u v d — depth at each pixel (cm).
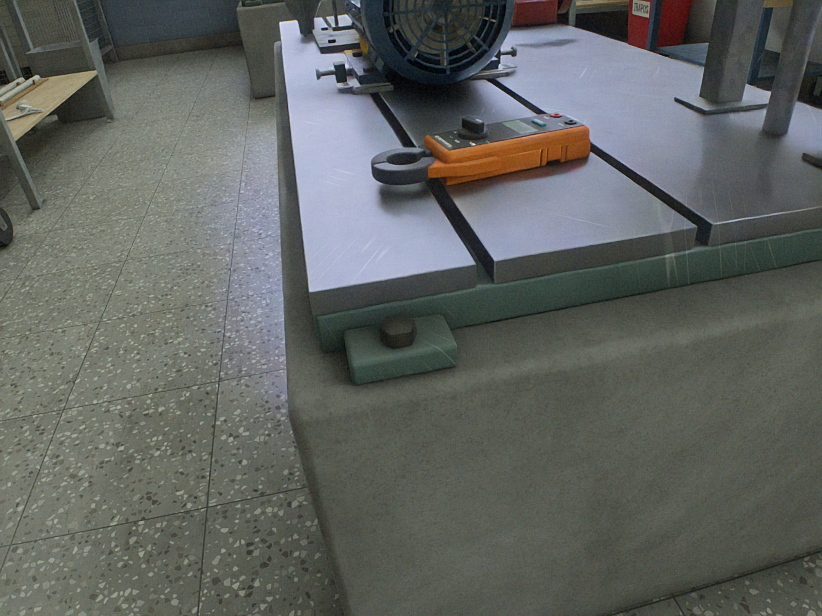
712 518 60.8
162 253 157.2
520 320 46.9
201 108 288.5
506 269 44.0
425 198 53.7
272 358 115.3
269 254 152.2
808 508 65.0
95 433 100.7
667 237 45.7
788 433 54.8
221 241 160.6
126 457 95.6
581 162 58.7
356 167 61.7
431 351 41.2
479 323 46.5
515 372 42.3
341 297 42.3
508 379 42.3
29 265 157.3
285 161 82.6
